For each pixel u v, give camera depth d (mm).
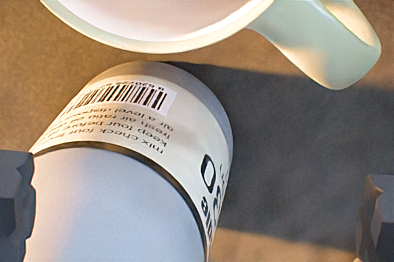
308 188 412
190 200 300
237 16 271
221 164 358
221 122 384
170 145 317
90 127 313
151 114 333
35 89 414
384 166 403
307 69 287
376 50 298
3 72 414
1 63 412
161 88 362
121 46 271
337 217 415
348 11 340
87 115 327
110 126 313
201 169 326
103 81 373
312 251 423
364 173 405
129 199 272
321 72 288
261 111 402
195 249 288
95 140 300
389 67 386
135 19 296
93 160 284
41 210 266
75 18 272
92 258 255
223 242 428
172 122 336
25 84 414
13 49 409
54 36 404
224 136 381
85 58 405
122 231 264
